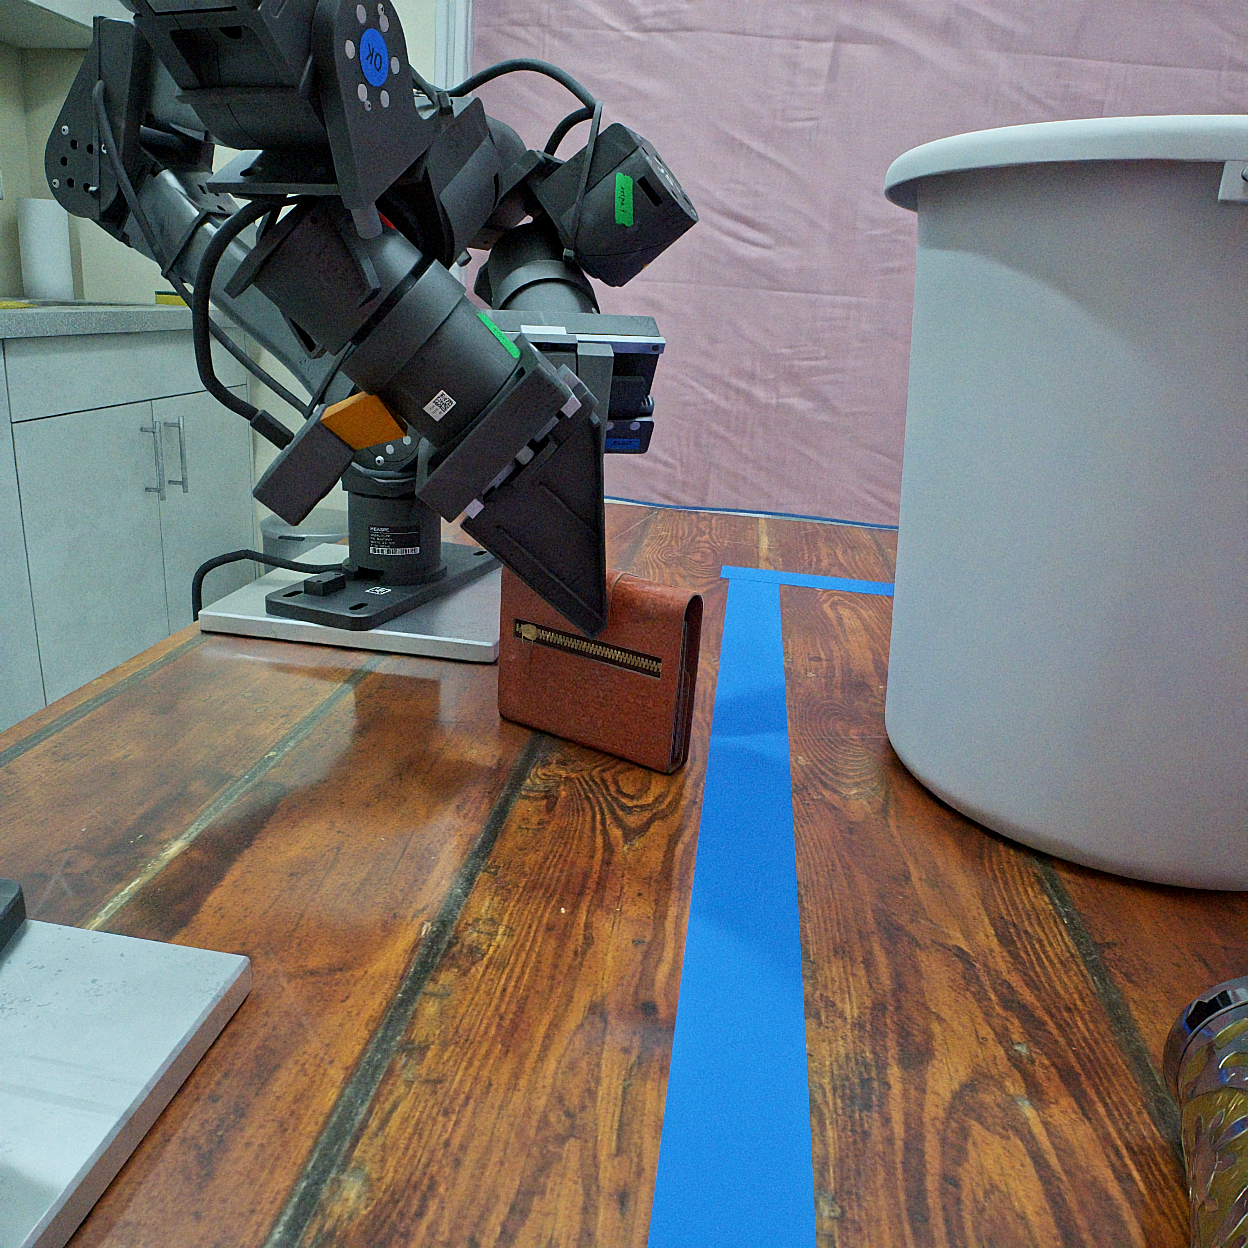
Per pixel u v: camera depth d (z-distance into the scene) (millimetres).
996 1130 266
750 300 995
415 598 625
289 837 385
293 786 424
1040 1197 245
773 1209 238
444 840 391
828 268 979
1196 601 340
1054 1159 257
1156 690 356
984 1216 239
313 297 375
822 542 955
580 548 432
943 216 388
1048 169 331
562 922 345
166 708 489
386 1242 222
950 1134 264
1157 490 334
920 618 437
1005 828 412
